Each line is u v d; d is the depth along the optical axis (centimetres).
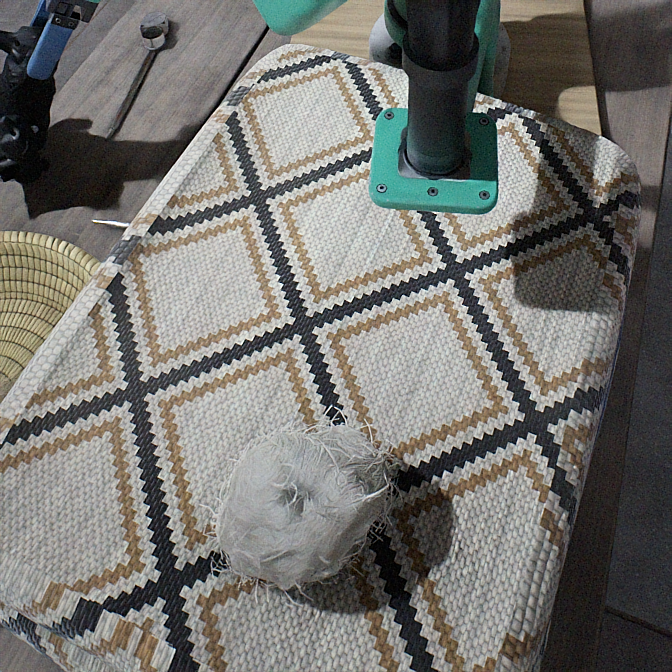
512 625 34.6
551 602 36.0
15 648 53.5
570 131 53.7
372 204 50.0
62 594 35.7
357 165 52.0
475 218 49.7
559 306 45.3
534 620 35.0
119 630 34.7
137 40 93.9
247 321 45.1
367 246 48.1
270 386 42.2
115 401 42.1
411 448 40.0
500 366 43.0
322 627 34.8
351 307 45.4
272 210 50.3
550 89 85.4
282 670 33.8
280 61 58.6
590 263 47.0
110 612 35.1
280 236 48.9
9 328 68.4
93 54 92.4
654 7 96.4
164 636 34.4
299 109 55.6
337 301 45.6
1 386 61.4
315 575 33.7
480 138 42.7
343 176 51.5
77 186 79.6
